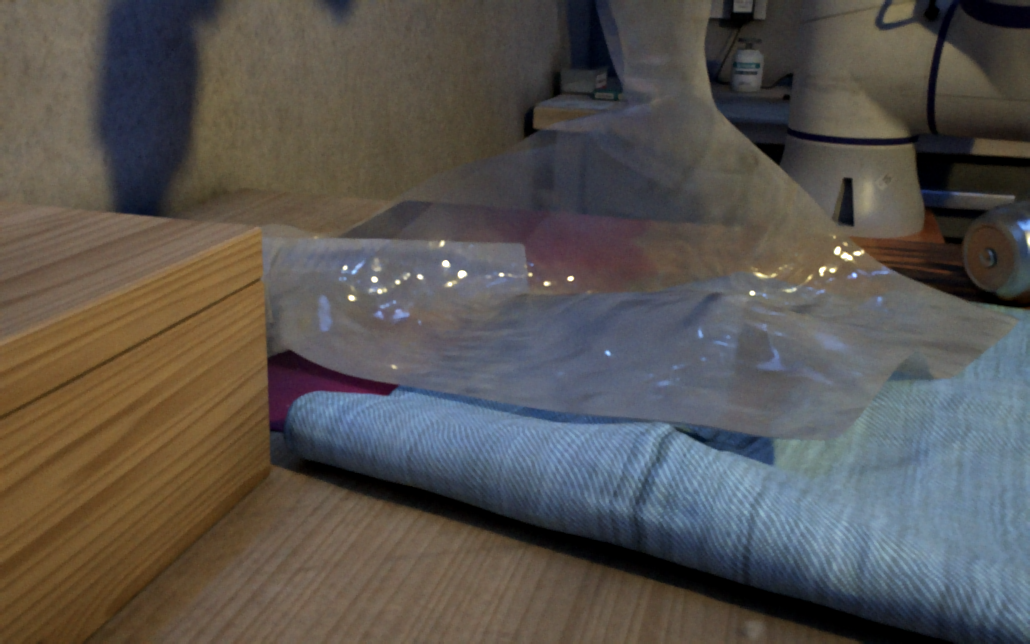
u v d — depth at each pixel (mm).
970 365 521
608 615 320
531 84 1815
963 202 1648
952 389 445
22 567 273
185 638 305
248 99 900
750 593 335
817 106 1382
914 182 1412
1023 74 1245
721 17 2177
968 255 635
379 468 381
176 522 339
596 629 314
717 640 311
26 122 653
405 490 390
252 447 382
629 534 339
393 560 345
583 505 344
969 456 418
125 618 314
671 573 344
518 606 323
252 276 369
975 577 302
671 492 334
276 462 409
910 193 1401
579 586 335
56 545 284
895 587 305
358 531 362
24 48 646
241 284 362
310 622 313
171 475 333
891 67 1324
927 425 433
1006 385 447
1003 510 381
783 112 1775
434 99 1347
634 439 352
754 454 397
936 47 1298
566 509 347
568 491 347
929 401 441
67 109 686
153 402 319
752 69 2022
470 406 449
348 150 1106
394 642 305
